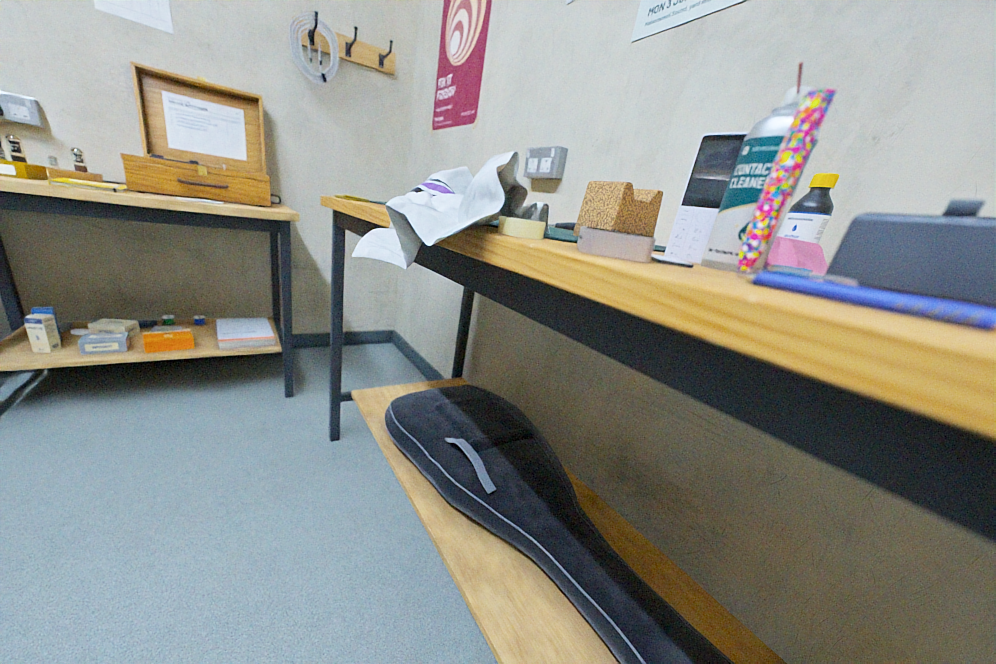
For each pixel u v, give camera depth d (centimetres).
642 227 59.0
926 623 57.6
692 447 83.8
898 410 18.3
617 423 100.6
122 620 79.1
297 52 162.4
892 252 25.1
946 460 17.3
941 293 23.7
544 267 33.3
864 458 19.3
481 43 142.4
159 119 152.5
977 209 24.1
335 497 115.9
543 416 125.7
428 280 194.9
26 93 138.9
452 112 163.8
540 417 127.1
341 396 136.7
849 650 64.9
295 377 183.9
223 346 154.3
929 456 17.6
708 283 23.7
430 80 179.8
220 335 159.0
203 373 175.9
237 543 97.4
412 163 203.3
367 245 51.3
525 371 132.4
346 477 124.7
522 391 134.5
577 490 102.1
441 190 53.6
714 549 81.3
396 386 144.6
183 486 112.5
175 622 79.6
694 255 42.6
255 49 162.5
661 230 86.9
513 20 126.4
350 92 184.4
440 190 53.7
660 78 85.1
